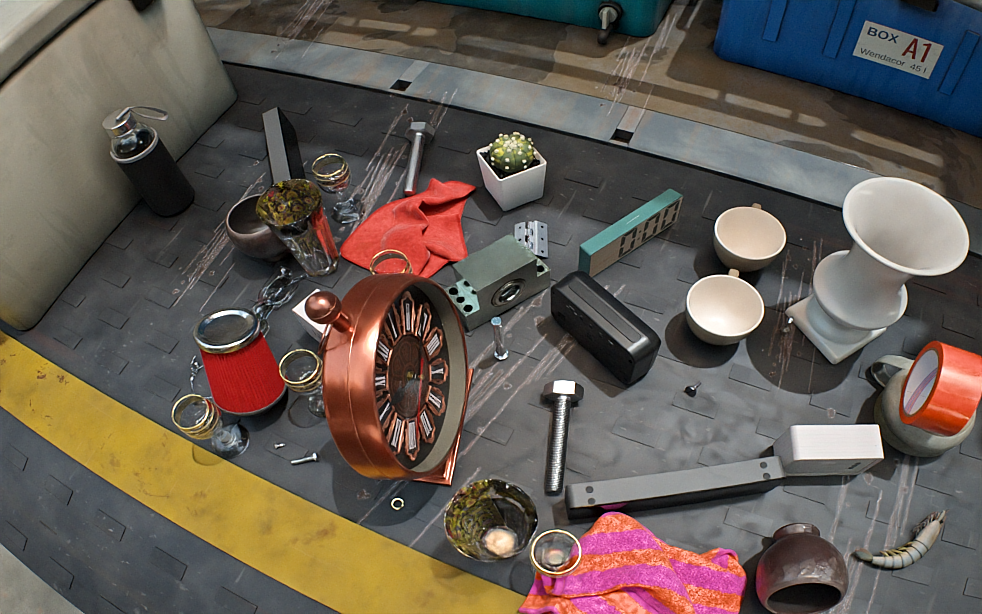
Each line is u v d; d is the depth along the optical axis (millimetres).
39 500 744
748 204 901
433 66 1114
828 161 937
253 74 1150
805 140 963
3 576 1354
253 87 1128
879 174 918
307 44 1186
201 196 985
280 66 1155
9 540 736
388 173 979
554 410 734
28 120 742
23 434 780
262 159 1018
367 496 714
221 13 1291
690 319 740
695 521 674
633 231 824
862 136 962
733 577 610
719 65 1071
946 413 574
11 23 674
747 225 833
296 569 668
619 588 602
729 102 1017
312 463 741
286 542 685
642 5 1058
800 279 828
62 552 717
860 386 740
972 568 603
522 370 788
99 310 883
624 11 1083
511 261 773
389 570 663
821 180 917
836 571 549
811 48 974
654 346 702
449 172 970
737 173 933
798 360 766
